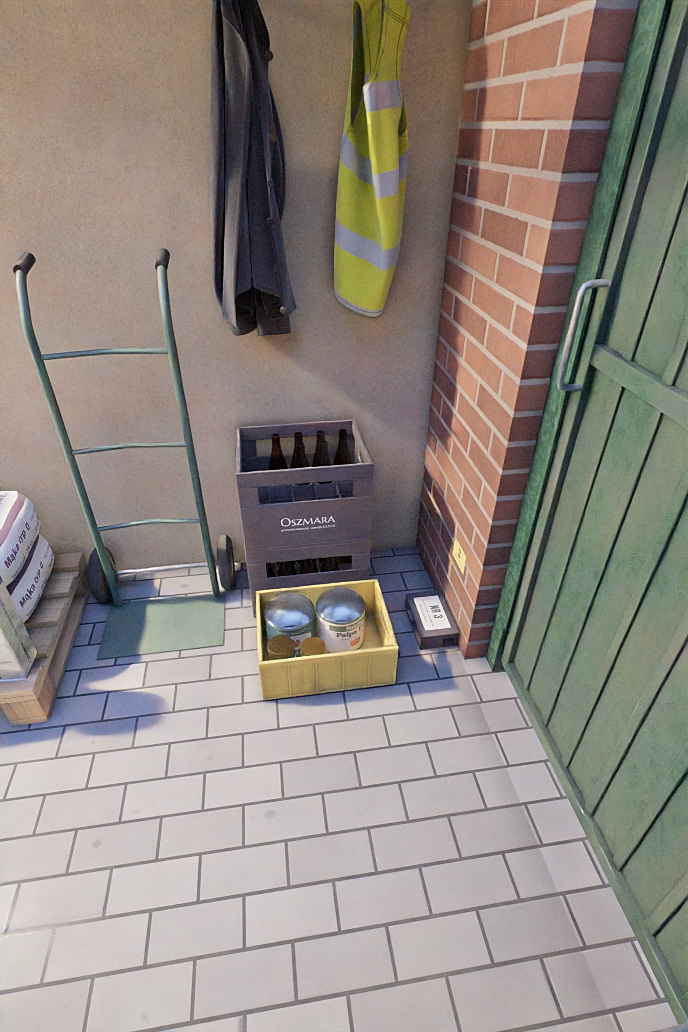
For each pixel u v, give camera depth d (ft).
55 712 5.220
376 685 5.413
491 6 3.888
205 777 4.695
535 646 4.743
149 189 4.579
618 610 3.570
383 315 5.465
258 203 4.302
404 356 5.743
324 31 4.163
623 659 3.562
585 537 3.876
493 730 5.052
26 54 3.998
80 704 5.292
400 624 6.130
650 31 2.739
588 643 3.955
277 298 4.854
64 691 5.414
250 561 5.684
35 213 4.560
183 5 3.969
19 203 4.505
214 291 5.109
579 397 3.699
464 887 4.011
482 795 4.562
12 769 4.758
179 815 4.436
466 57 4.378
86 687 5.452
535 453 4.289
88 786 4.633
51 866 4.133
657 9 2.683
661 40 2.725
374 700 5.320
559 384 3.614
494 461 4.519
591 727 4.012
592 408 3.661
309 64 4.263
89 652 5.815
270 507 5.333
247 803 4.513
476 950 3.705
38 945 3.734
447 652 5.803
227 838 4.292
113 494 6.183
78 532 6.404
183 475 6.173
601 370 3.433
